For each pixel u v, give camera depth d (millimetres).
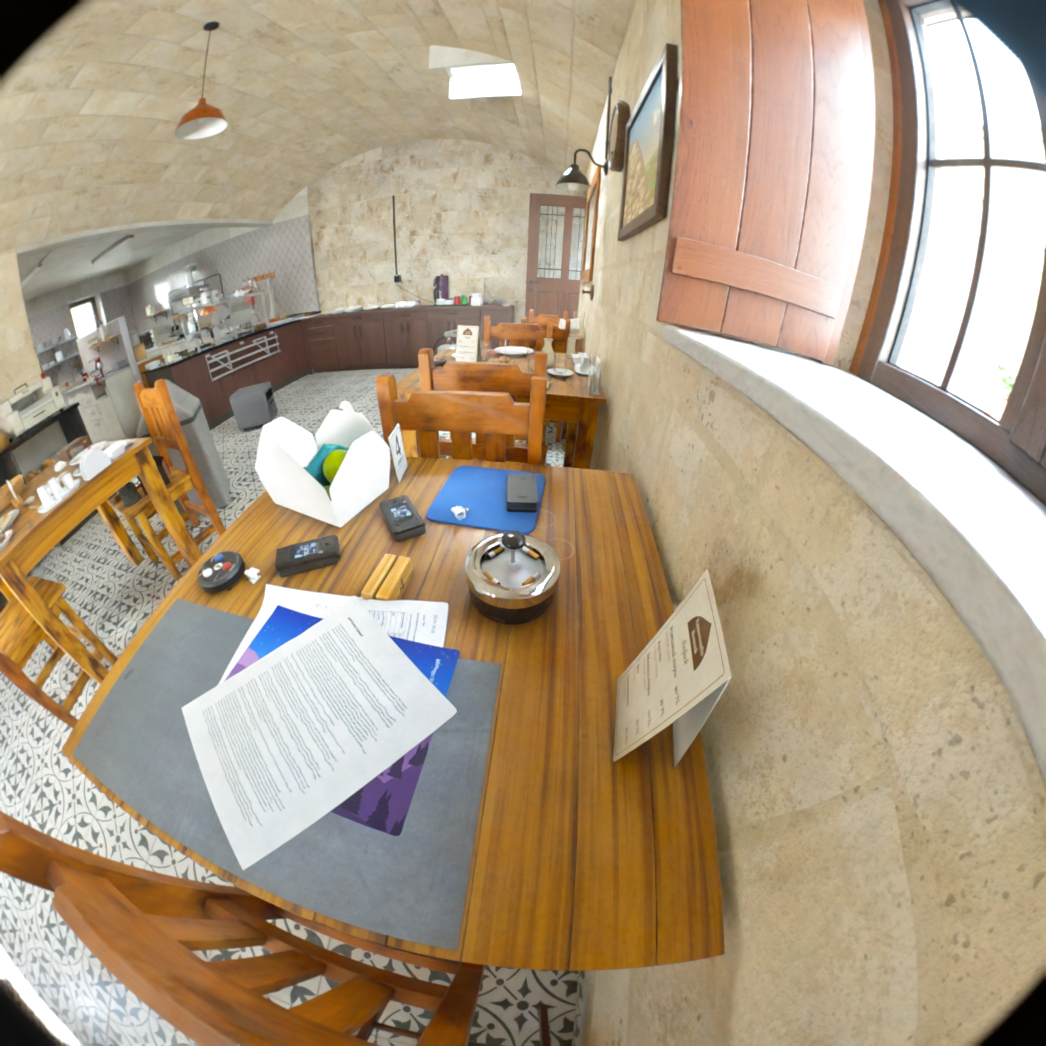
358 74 1327
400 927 190
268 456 536
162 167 1298
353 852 236
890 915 69
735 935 180
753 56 196
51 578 1264
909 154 204
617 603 489
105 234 1382
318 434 706
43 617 579
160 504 1112
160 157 1178
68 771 578
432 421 816
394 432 686
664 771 309
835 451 192
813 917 120
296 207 3331
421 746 325
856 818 131
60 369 2875
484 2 601
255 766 280
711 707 227
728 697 333
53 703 622
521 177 3149
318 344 4225
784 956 119
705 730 366
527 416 793
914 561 140
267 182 2579
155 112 712
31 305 1910
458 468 761
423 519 624
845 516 201
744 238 410
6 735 503
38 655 868
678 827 263
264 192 2730
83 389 2442
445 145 2907
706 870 226
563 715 362
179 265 3632
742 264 431
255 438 2758
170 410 1195
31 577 740
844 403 256
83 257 1912
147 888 154
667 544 591
